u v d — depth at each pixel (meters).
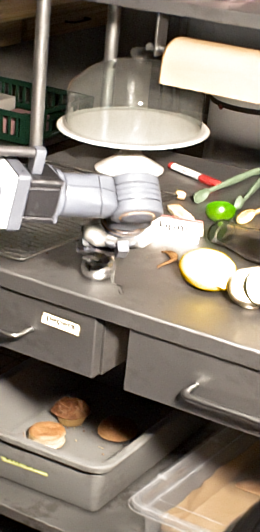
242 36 4.120
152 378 1.635
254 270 1.566
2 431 2.015
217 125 3.469
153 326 1.568
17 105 4.496
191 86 1.824
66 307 1.645
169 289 1.651
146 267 1.720
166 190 2.047
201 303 1.614
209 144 3.539
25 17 3.612
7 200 1.257
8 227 1.277
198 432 2.317
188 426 2.242
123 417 2.268
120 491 2.085
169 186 2.068
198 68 1.803
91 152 2.228
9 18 3.547
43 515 2.017
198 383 1.590
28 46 4.555
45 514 2.021
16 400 2.254
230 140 3.451
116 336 1.711
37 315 1.704
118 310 1.590
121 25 4.260
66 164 2.099
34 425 2.225
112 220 1.381
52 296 1.649
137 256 1.758
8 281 1.685
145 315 1.570
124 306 1.590
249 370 1.527
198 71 1.805
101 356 1.704
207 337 1.524
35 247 1.767
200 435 2.306
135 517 2.029
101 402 2.398
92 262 1.634
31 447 1.981
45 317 1.696
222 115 3.433
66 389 2.415
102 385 2.466
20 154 1.266
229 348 1.512
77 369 1.713
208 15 1.733
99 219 1.451
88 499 2.010
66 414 2.270
